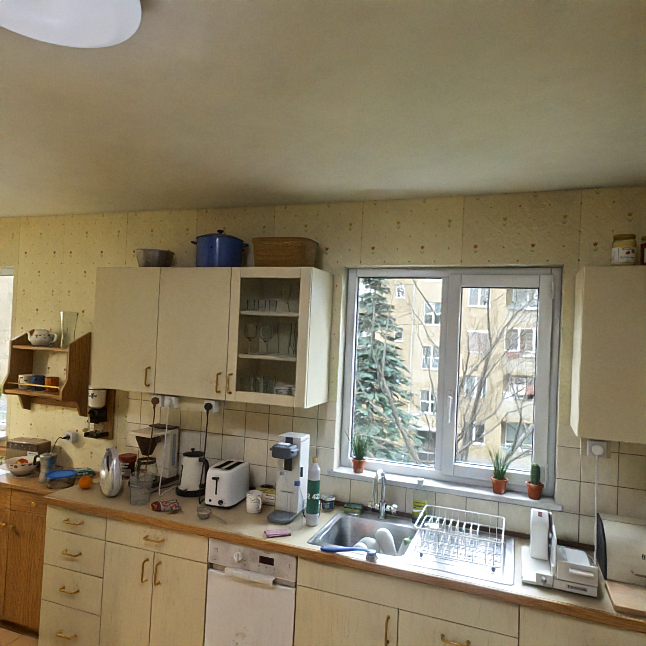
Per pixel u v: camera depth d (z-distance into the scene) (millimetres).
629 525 2182
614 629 1821
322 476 2824
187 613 2433
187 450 3134
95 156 2253
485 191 2517
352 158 2120
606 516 2265
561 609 1862
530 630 1914
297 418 2885
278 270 2591
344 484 2779
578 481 2385
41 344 3419
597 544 2250
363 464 2768
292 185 2556
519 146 1915
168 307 2819
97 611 2617
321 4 1136
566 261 2433
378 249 2754
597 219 2392
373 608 2122
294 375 2899
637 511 2301
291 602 2250
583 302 2104
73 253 3502
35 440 3446
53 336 3546
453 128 1773
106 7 1049
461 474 2645
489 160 2077
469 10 1136
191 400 2836
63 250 3534
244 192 2730
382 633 2106
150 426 3093
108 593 2597
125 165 2360
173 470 3059
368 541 2355
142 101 1672
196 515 2547
